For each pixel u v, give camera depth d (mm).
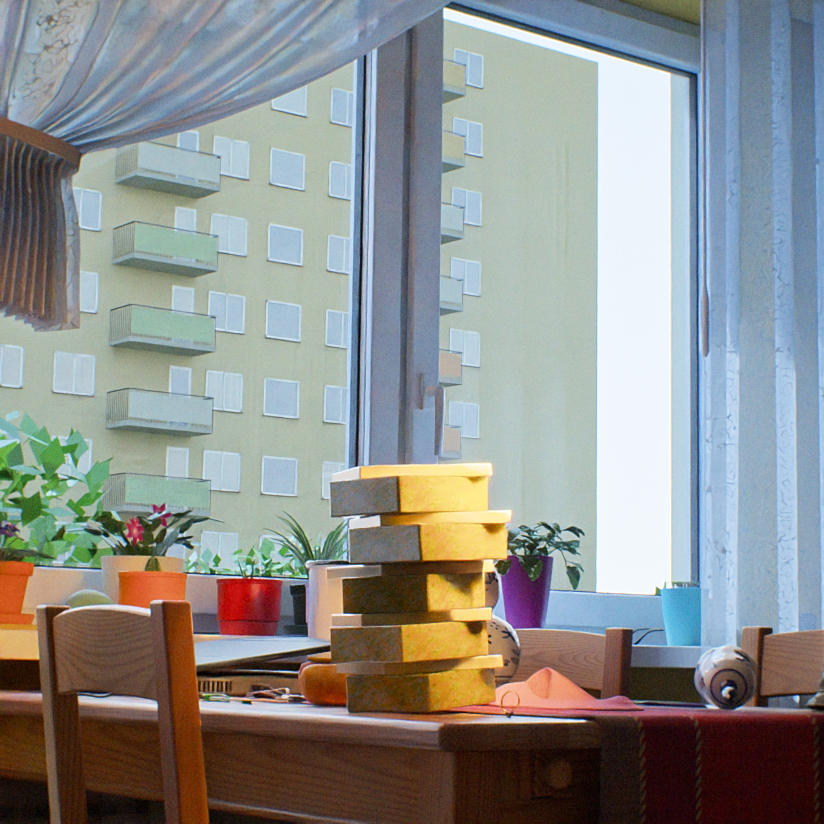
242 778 1848
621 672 2594
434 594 1721
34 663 2710
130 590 2625
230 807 1853
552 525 3054
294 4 2730
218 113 2581
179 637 1640
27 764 2256
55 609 1890
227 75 2655
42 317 2407
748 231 3954
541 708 1948
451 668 1761
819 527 3815
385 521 1725
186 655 1641
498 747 1549
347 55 2787
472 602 1796
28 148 2407
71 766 1882
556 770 1600
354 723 1616
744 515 3888
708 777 1678
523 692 2027
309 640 2382
